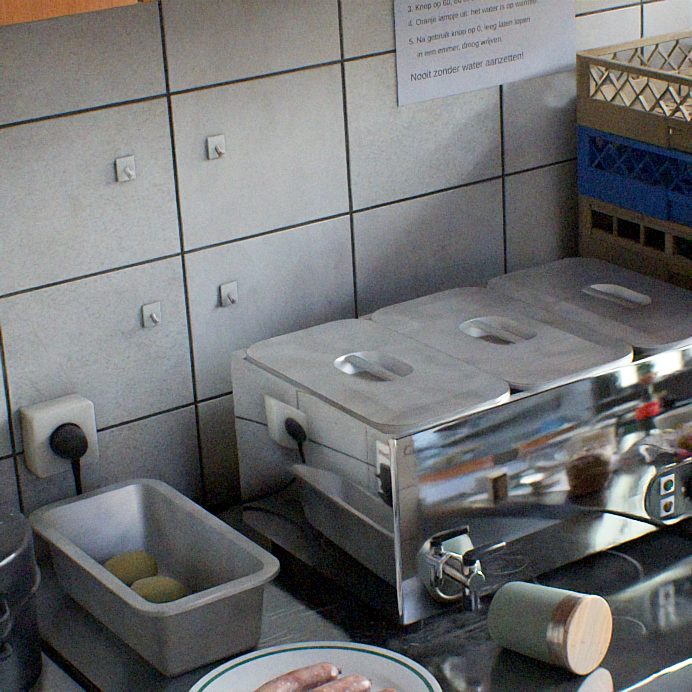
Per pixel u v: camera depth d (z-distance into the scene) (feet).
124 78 7.378
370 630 6.944
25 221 7.306
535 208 8.710
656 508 7.312
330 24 7.833
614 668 6.599
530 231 8.730
